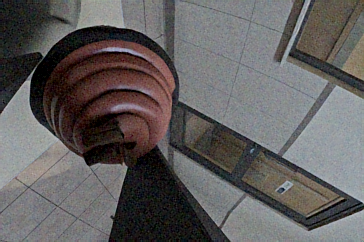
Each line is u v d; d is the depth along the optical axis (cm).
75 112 5.9
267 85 126.2
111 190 198.2
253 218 265.1
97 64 6.1
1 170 18.6
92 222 193.4
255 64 122.0
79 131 5.9
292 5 86.7
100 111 5.8
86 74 6.0
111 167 178.4
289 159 154.3
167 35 150.1
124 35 6.7
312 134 126.3
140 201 8.0
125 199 8.5
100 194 182.8
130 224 7.6
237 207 271.6
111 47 6.6
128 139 6.7
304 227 206.6
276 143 152.8
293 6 86.8
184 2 122.5
